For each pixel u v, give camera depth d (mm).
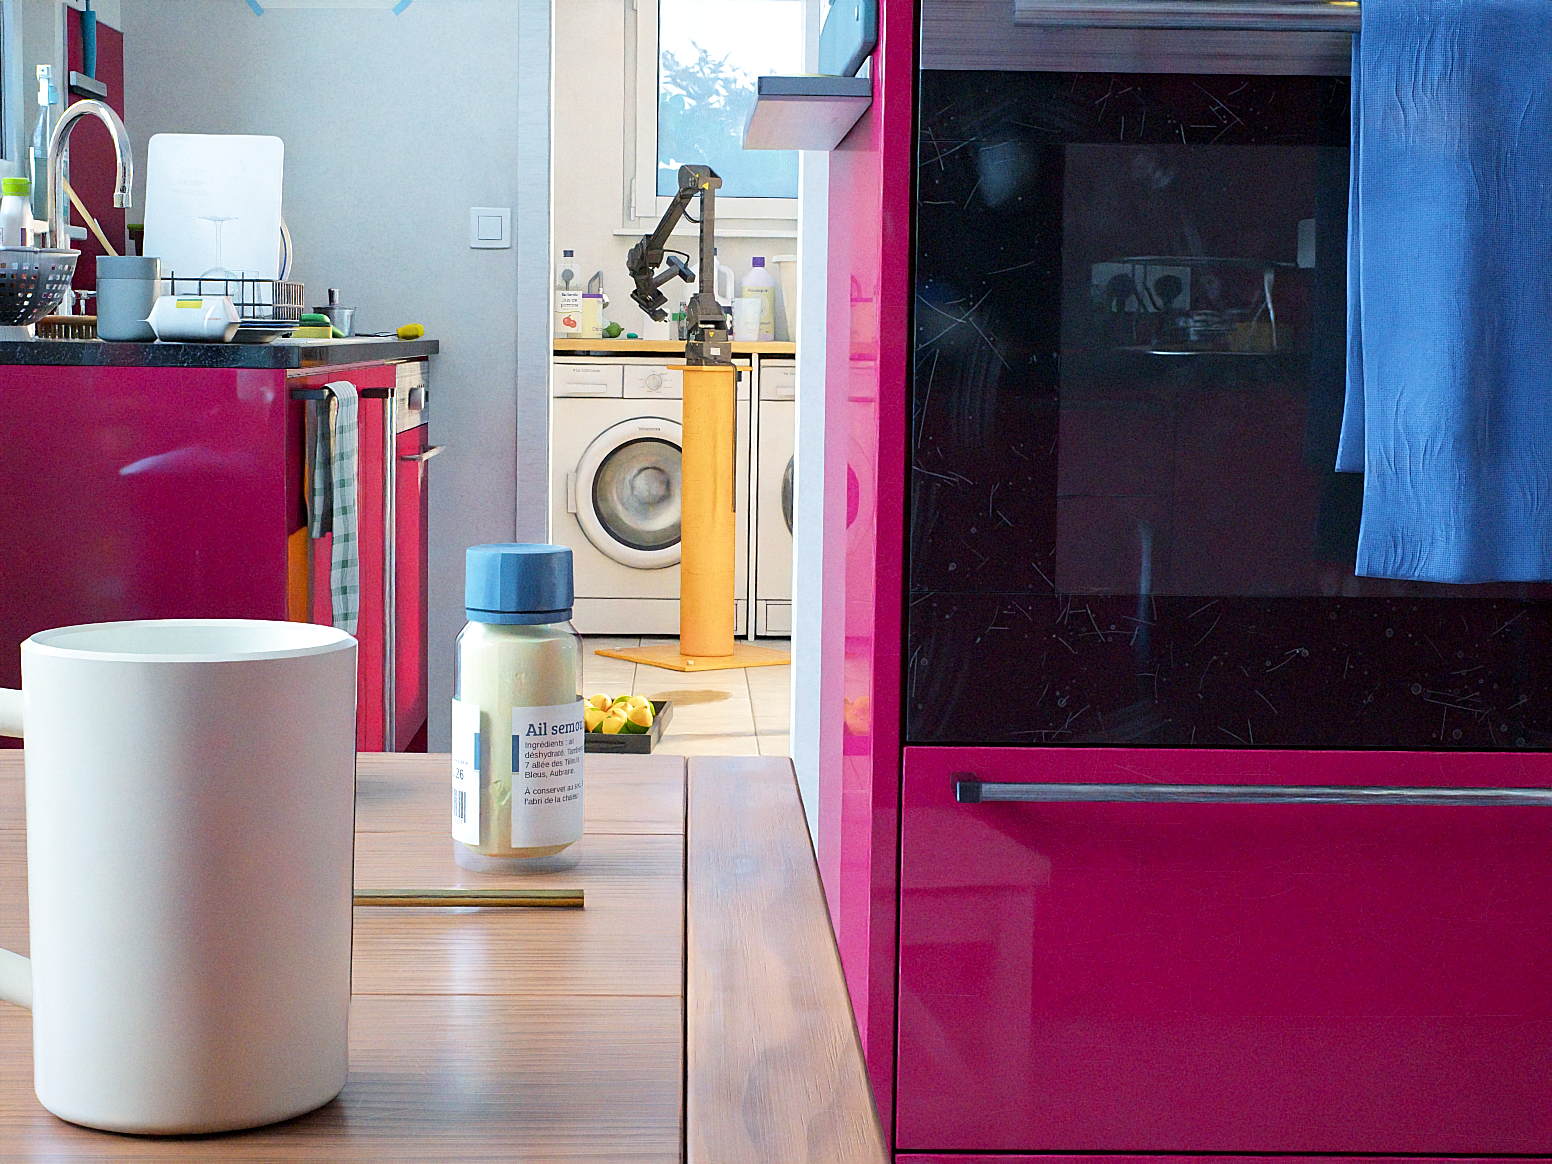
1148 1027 1729
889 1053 1726
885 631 1699
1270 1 1617
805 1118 612
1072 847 1716
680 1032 685
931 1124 1731
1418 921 1728
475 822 874
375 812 986
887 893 1716
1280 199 2139
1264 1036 1732
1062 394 2159
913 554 1695
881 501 1691
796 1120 610
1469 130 1611
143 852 580
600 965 755
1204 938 1725
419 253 5362
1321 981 1729
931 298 1680
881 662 1701
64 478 3467
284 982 593
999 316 1683
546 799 872
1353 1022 1733
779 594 8193
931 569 1697
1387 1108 1739
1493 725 1717
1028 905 1719
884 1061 1726
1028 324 1684
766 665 7588
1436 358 1620
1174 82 1672
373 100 5330
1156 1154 1741
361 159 5341
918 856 1714
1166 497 2170
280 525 3481
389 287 5366
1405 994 1732
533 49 5323
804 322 2330
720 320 7651
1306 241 2146
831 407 2216
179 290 4818
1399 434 1637
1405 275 1625
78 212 4928
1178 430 2165
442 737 5456
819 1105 622
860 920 1786
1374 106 1621
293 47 5316
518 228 5355
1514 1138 1743
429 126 5338
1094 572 1789
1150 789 1672
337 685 600
